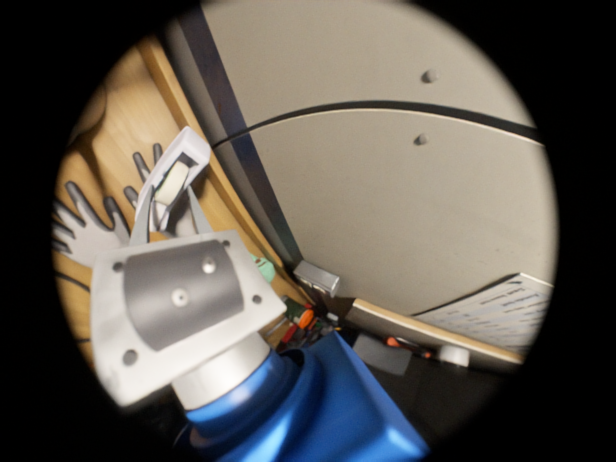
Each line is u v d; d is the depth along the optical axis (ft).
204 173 0.821
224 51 0.177
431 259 0.395
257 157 0.540
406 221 0.372
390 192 0.342
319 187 0.495
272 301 0.240
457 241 0.276
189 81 0.299
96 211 0.261
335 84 0.197
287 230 0.941
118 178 0.331
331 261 0.920
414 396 5.115
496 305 0.239
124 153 0.316
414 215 0.338
